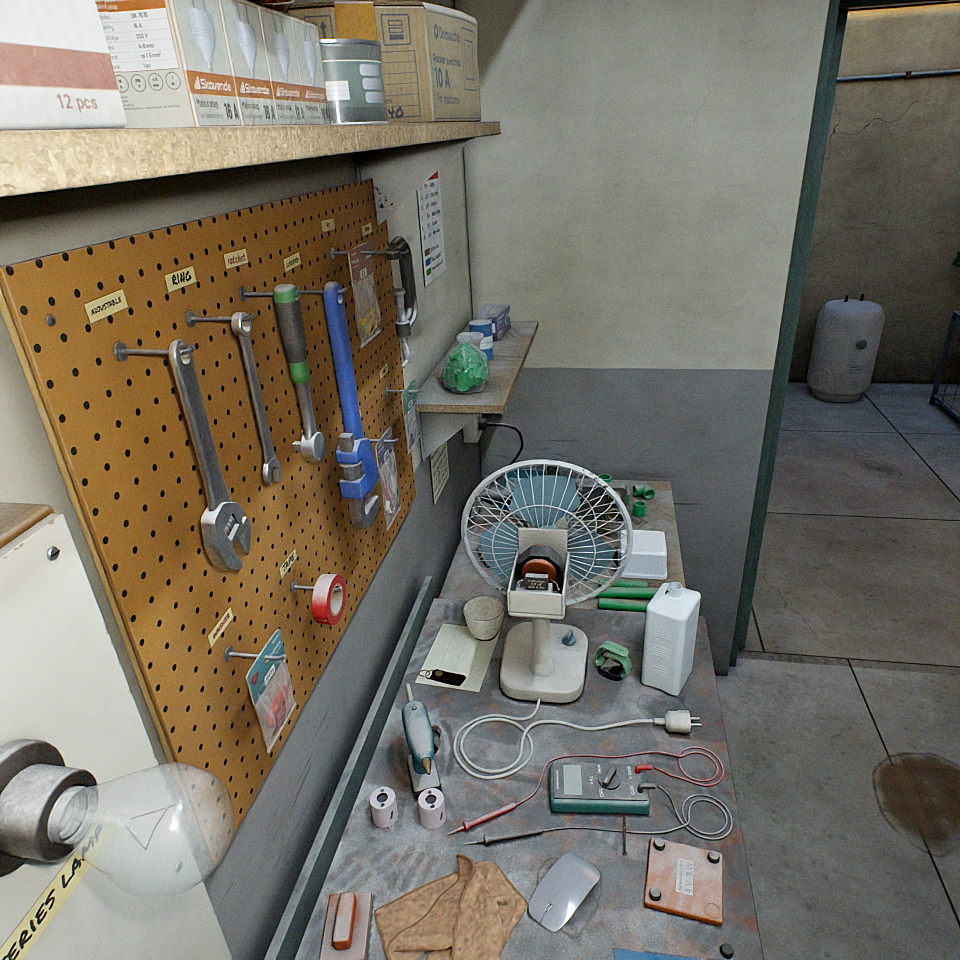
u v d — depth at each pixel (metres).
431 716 1.233
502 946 0.874
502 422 2.159
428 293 1.530
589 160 1.776
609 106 1.713
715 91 1.660
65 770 0.344
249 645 0.757
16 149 0.213
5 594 0.344
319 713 1.016
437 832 1.029
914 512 3.396
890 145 4.321
